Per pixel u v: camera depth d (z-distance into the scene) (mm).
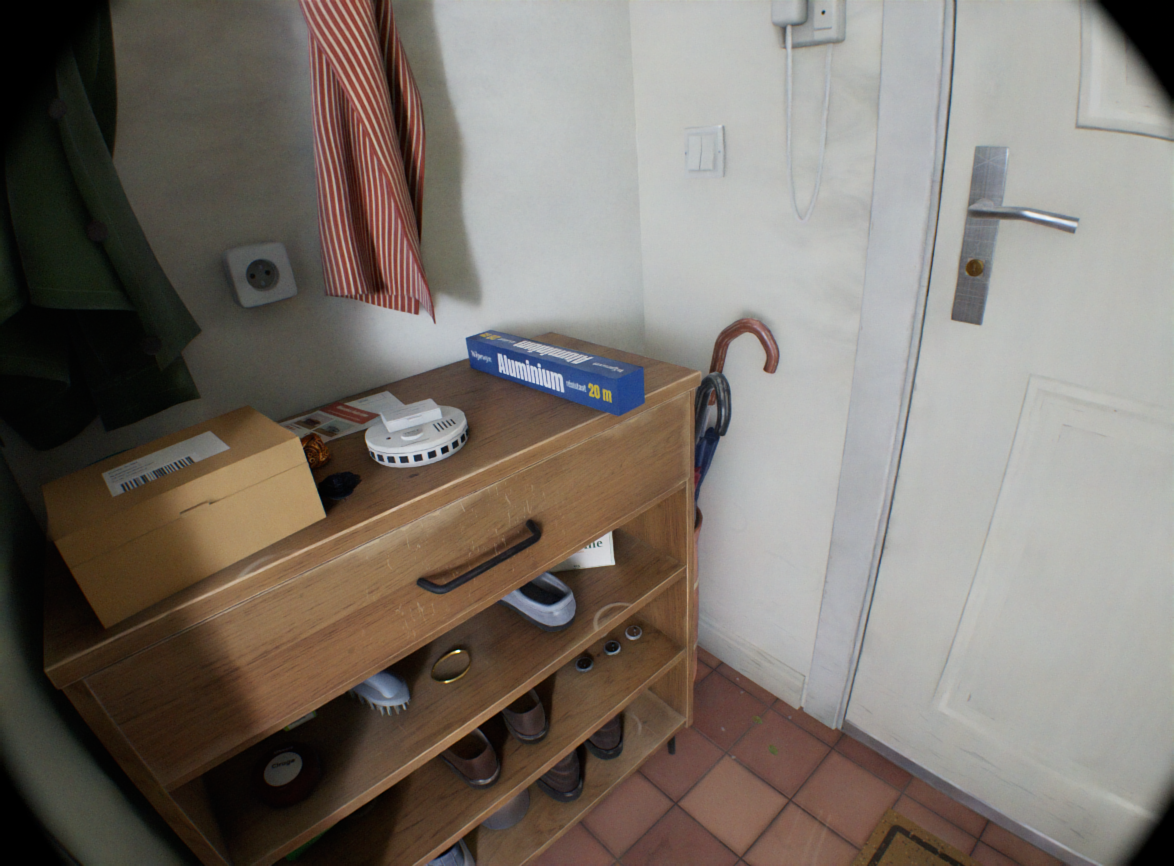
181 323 549
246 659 492
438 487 575
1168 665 679
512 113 877
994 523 818
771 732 1239
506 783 841
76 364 557
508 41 833
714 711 1301
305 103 684
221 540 473
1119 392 644
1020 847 940
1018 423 748
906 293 791
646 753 1083
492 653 825
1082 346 660
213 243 667
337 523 530
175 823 489
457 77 802
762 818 1070
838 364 927
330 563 522
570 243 1029
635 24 957
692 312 1113
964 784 1020
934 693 1008
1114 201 577
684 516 919
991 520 824
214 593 453
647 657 1038
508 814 953
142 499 422
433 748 695
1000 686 897
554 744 896
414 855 748
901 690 1064
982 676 917
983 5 592
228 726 496
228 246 680
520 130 896
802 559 1134
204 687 471
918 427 866
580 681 1003
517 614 891
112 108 536
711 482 1246
